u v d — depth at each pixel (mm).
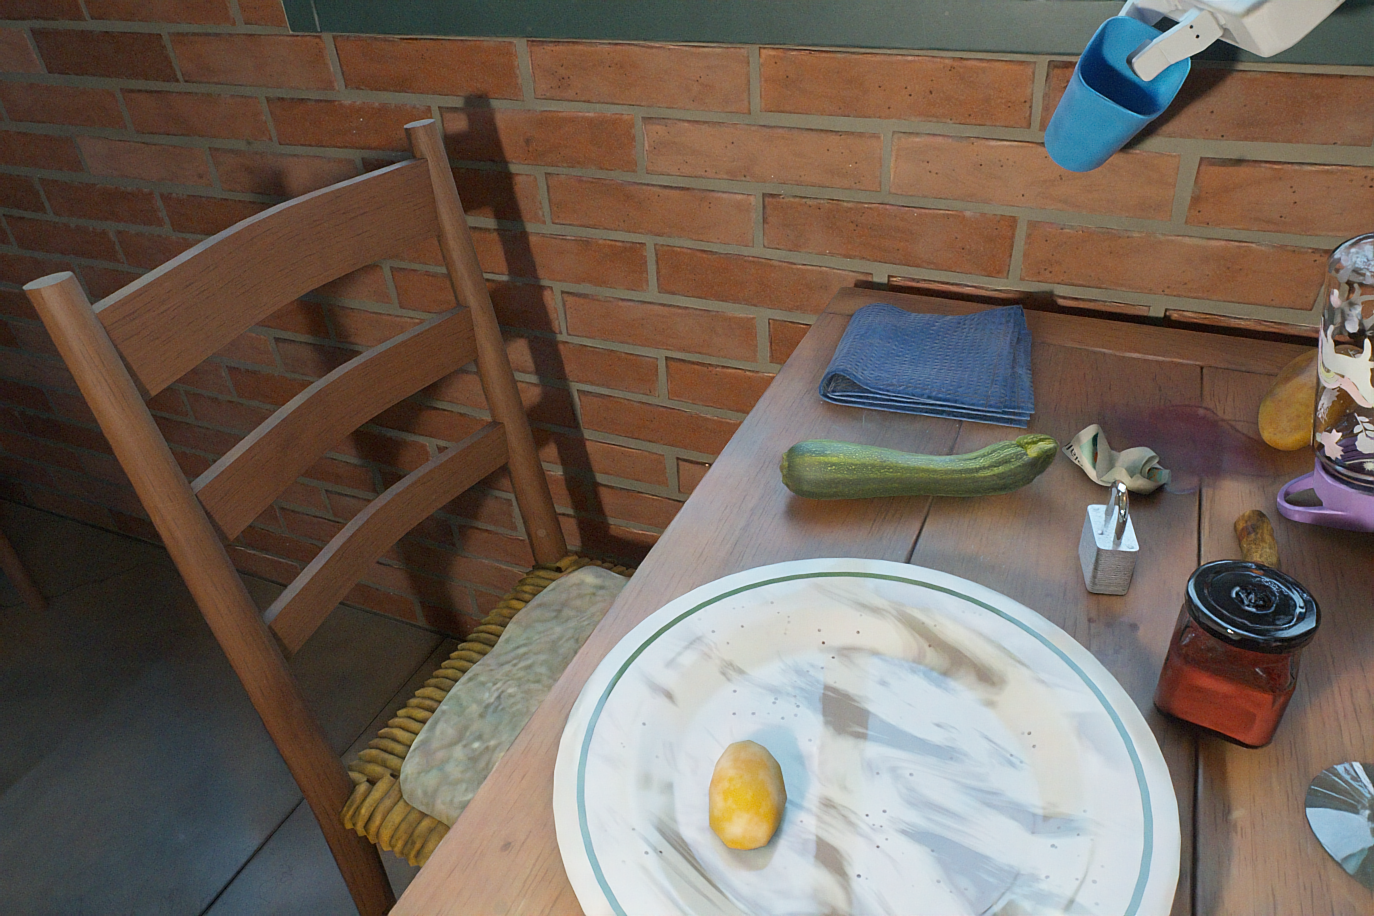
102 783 1384
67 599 1729
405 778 797
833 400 716
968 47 783
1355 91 695
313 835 1293
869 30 807
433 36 985
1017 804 420
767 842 405
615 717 457
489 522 1386
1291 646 409
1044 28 752
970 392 693
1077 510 599
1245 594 432
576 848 397
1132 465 611
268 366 1400
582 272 1071
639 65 908
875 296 868
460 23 959
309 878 1240
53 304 560
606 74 927
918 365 738
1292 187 743
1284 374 638
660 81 909
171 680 1547
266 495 723
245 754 1414
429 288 1178
